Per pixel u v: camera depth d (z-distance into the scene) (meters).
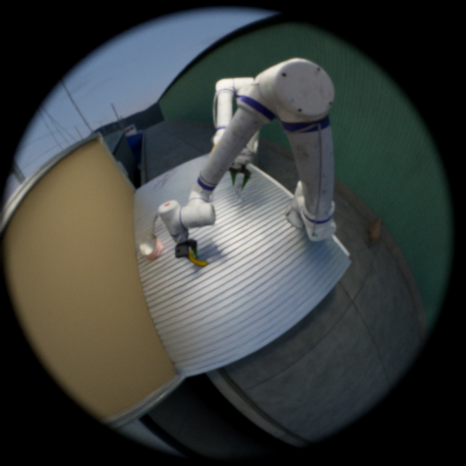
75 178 0.339
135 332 0.402
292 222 0.788
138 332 0.420
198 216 0.509
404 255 0.776
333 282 0.575
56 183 0.191
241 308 0.598
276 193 0.974
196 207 0.520
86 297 0.255
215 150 0.409
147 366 0.297
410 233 0.610
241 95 0.592
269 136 2.720
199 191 0.559
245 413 0.423
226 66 1.571
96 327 0.222
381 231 1.260
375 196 1.190
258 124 0.307
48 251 0.136
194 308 0.630
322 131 0.178
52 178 0.158
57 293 0.125
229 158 0.420
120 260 0.615
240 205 0.943
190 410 0.532
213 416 0.618
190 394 0.913
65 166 0.240
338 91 0.611
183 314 0.604
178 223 0.530
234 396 0.599
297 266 0.679
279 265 0.688
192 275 0.718
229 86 0.518
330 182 0.306
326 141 0.198
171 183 1.229
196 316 0.595
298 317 0.525
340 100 0.722
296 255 0.701
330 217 0.443
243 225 0.853
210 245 0.805
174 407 0.449
